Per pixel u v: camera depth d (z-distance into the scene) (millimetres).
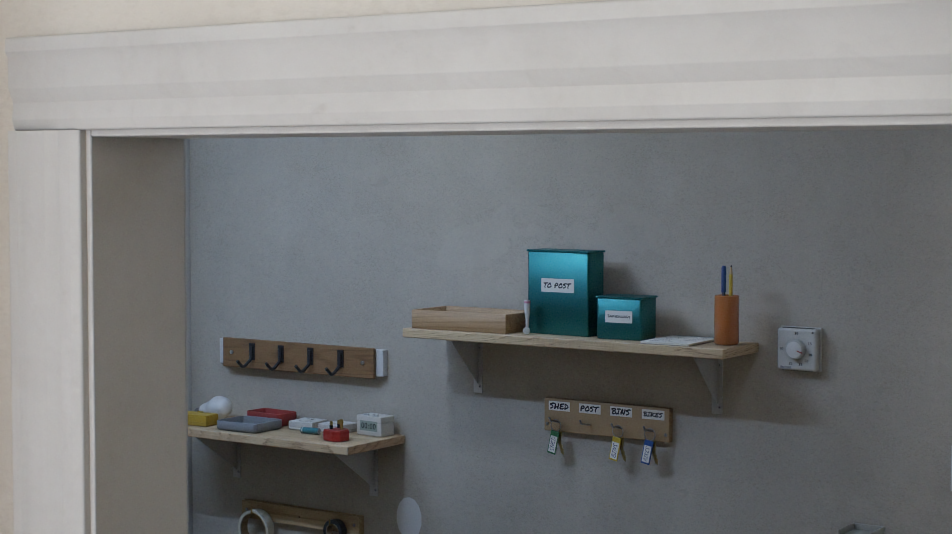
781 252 3372
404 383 3907
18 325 1588
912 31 1101
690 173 3475
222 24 1431
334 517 4019
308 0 1399
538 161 3677
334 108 1376
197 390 4271
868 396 3285
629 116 1227
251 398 4171
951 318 3186
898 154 3229
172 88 1471
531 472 3725
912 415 3237
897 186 3233
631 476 3586
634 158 3546
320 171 4016
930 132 3192
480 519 3807
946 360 3195
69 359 1562
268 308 4127
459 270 3807
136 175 1597
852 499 3313
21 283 1585
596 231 3605
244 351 4140
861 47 1121
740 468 3444
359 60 1354
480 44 1289
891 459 3265
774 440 3399
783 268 3371
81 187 1550
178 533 1659
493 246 3753
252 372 4165
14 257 1587
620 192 3568
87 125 1537
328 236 4012
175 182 1639
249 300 4160
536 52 1261
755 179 3395
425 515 3892
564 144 3639
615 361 3594
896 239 3239
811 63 1142
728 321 3339
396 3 1349
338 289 4003
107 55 1511
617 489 3606
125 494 1599
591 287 3513
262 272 4132
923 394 3223
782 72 1157
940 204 3188
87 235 1557
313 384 4059
